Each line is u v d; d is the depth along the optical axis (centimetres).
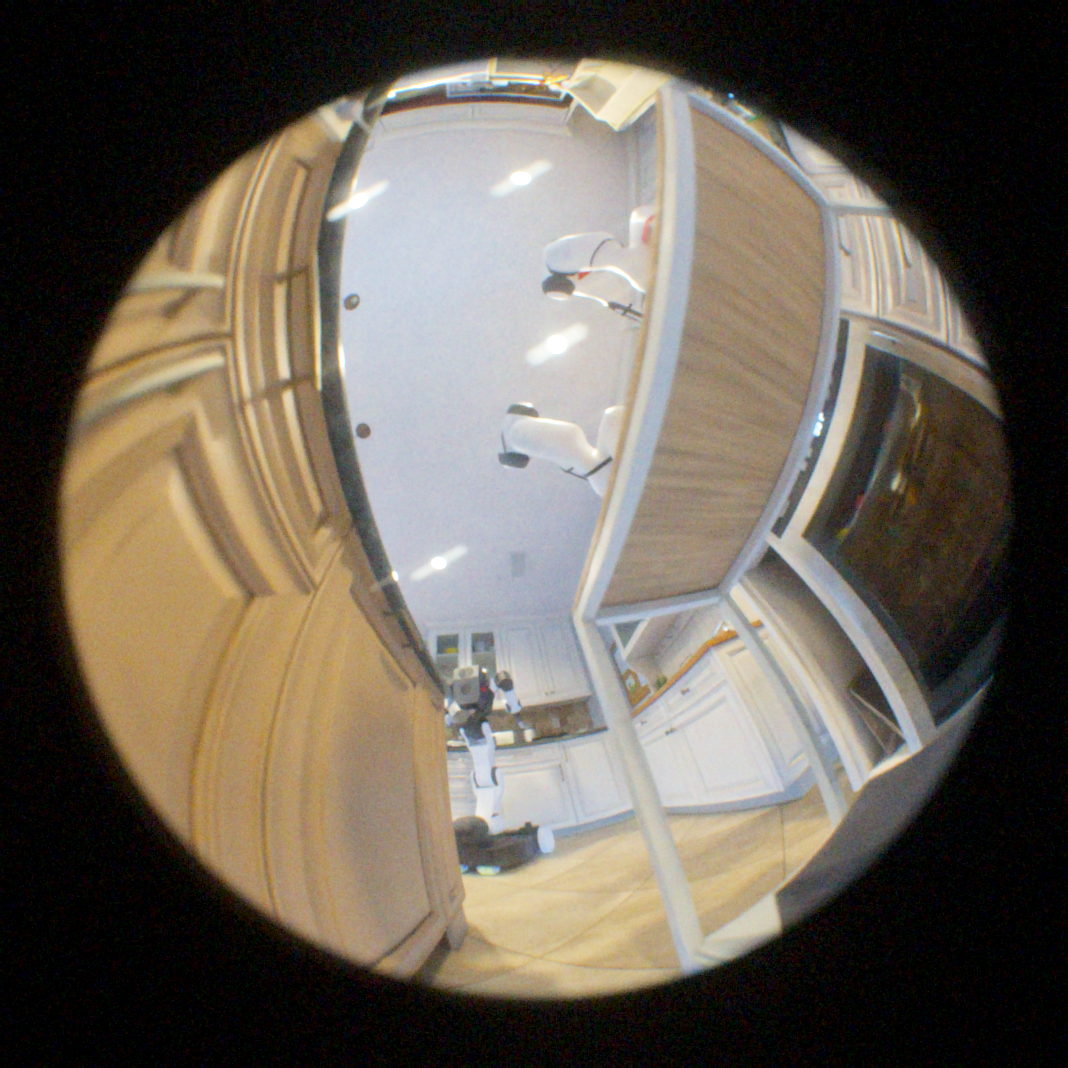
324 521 30.5
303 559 23.9
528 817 124.3
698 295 19.3
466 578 264.5
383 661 42.6
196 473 9.1
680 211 11.2
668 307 18.3
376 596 45.6
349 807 16.1
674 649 181.8
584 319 145.9
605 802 133.7
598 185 77.3
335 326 21.8
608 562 36.9
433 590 267.2
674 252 14.6
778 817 29.2
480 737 140.0
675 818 86.0
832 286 13.1
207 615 9.3
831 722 26.0
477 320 137.0
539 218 96.0
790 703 28.7
